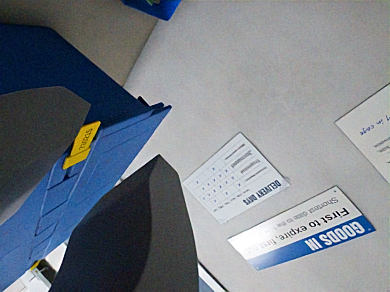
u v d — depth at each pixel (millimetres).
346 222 524
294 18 418
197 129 618
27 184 60
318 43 416
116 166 343
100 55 471
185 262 63
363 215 501
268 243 658
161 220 66
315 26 408
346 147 464
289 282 687
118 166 354
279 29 437
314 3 394
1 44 235
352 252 549
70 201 293
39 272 1779
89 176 270
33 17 292
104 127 191
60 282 86
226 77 524
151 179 77
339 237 547
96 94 273
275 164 554
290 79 464
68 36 366
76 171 219
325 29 402
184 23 518
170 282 54
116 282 54
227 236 728
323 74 433
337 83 427
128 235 68
